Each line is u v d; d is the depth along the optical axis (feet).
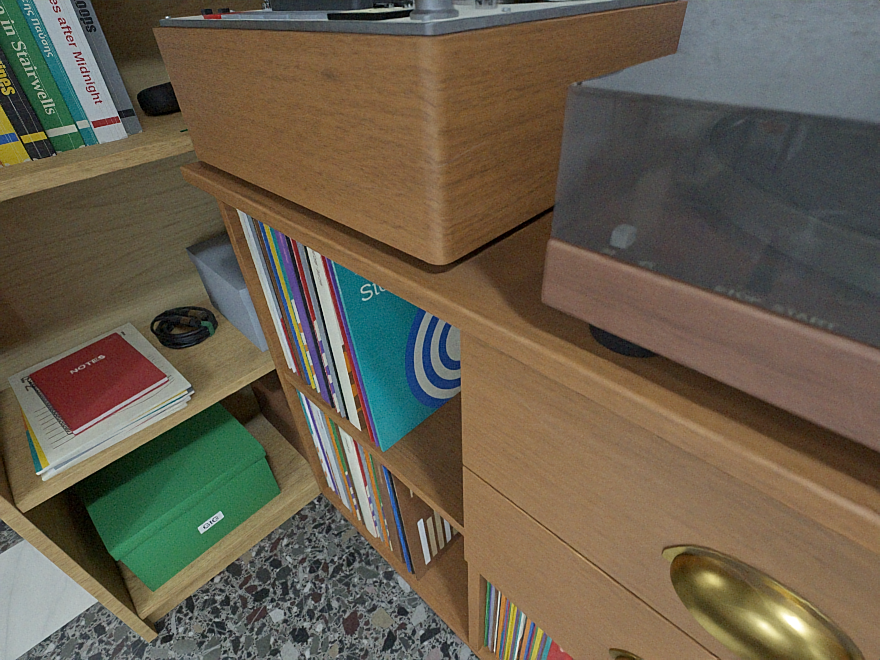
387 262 1.123
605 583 1.127
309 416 2.786
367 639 2.920
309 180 1.231
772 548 0.730
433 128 0.844
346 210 1.170
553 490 1.096
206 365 2.763
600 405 0.804
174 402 2.439
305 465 3.654
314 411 2.612
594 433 0.901
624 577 1.058
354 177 1.076
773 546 0.727
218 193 1.649
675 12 1.307
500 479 1.252
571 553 1.173
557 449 1.009
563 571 1.247
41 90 1.731
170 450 3.121
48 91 1.747
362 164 1.031
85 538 2.797
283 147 1.246
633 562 1.007
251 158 1.419
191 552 3.030
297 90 1.073
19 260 2.487
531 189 1.139
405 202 0.986
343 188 1.132
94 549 2.833
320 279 1.713
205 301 3.332
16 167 1.711
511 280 1.033
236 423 3.291
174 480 2.927
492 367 1.037
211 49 1.274
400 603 3.083
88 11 1.755
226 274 2.695
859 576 0.646
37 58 1.687
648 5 1.228
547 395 0.948
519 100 0.967
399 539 2.661
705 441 0.682
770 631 0.732
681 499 0.820
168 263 3.065
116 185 2.674
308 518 3.608
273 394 3.370
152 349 2.752
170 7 2.513
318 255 1.630
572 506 1.071
